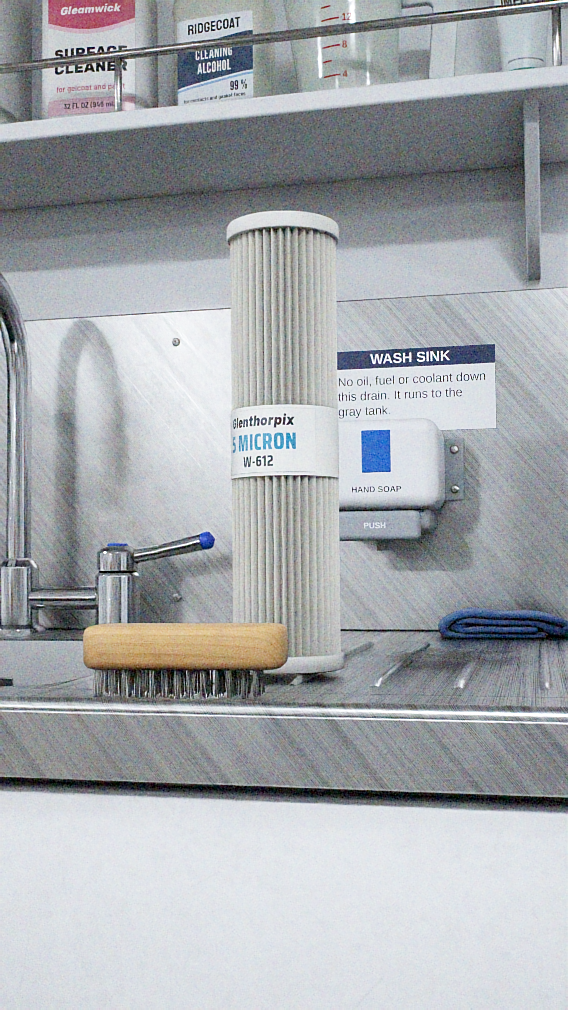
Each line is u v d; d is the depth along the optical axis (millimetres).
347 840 463
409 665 668
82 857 488
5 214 1109
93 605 979
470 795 472
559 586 958
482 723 443
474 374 983
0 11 992
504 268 996
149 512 1044
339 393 1009
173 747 471
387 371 1001
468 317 987
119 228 1081
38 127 919
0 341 1088
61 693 543
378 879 459
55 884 490
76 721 481
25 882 493
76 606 983
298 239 609
